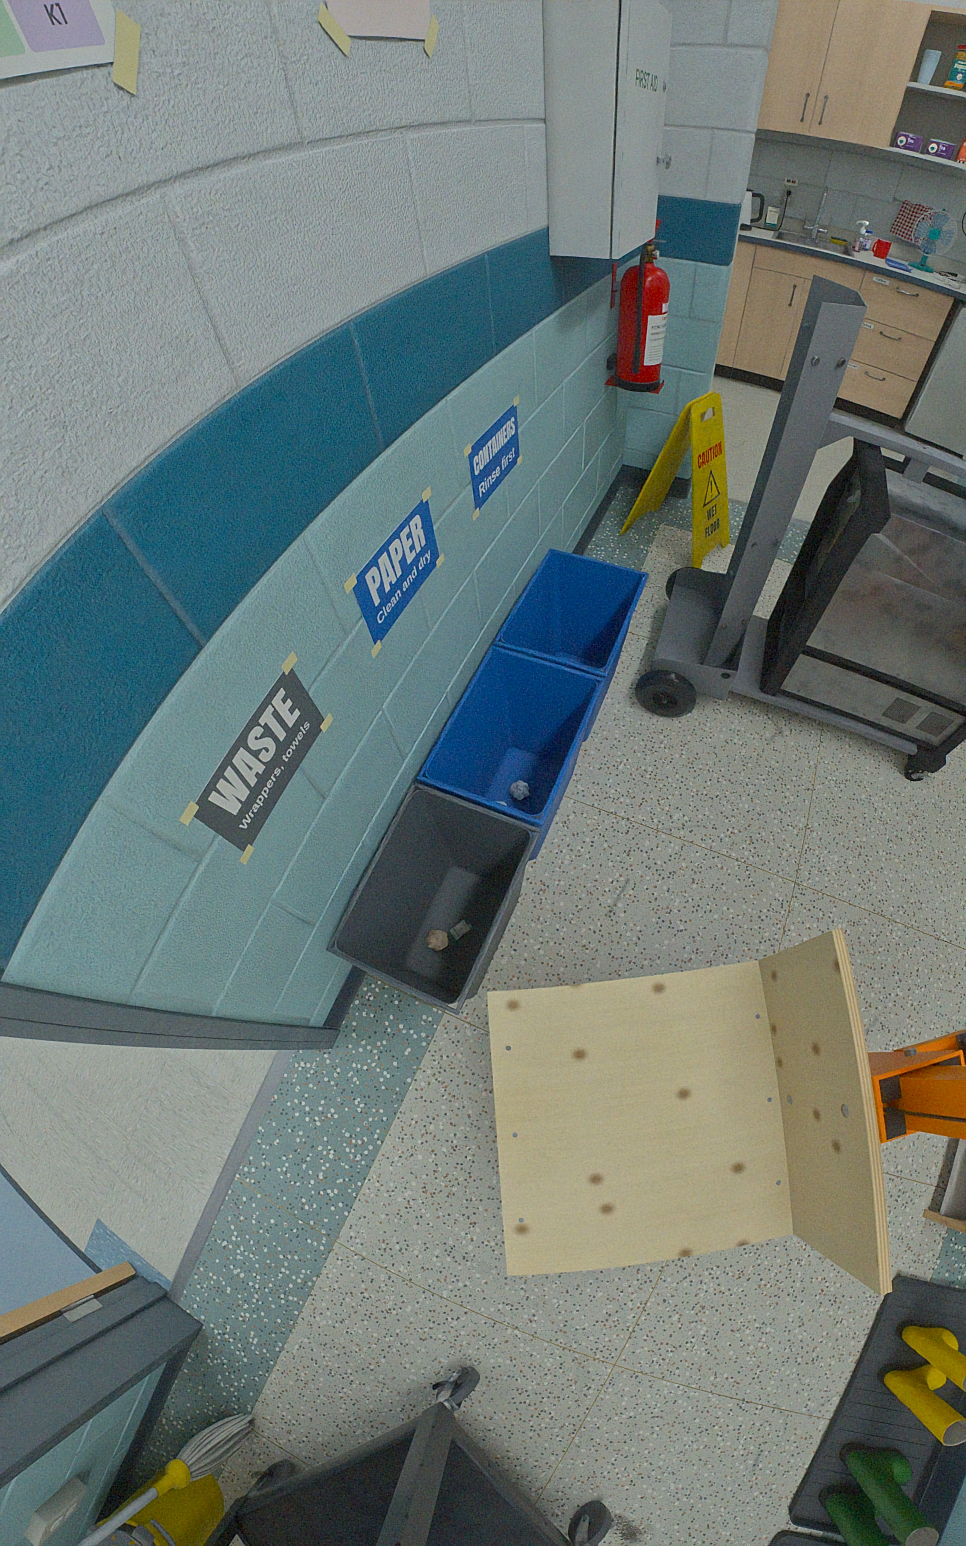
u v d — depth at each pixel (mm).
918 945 1222
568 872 1407
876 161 1385
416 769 1213
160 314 295
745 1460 730
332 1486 655
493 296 692
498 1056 851
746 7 518
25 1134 1178
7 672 325
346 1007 1294
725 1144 754
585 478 1589
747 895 1335
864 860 1337
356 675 839
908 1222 932
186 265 286
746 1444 750
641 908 1350
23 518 287
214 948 720
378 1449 693
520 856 1176
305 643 687
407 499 764
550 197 656
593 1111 801
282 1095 1221
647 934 1321
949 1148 990
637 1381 862
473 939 1351
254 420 444
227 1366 910
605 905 1362
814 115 1236
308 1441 822
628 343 1219
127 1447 721
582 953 1317
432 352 638
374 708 934
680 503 2012
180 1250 1048
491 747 1436
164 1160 1153
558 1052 846
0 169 145
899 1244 913
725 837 1406
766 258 1815
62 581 341
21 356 224
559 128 535
